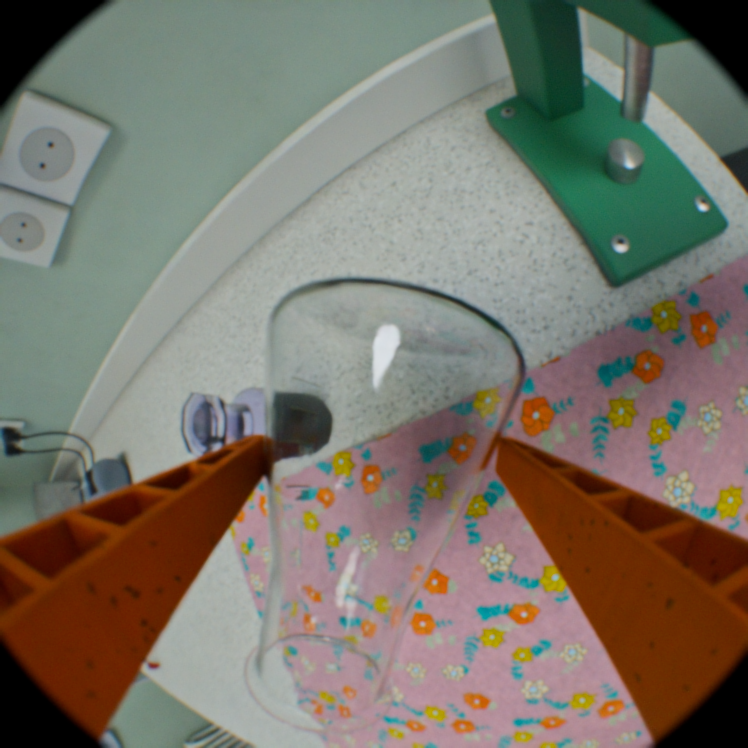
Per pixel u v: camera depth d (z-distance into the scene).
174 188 0.227
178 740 0.689
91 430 0.586
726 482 0.110
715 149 0.303
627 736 0.092
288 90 0.185
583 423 0.160
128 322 0.353
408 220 0.230
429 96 0.208
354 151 0.248
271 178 0.247
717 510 0.110
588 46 0.166
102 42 0.081
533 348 0.181
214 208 0.269
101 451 0.556
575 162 0.157
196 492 0.055
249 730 0.285
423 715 0.176
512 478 0.083
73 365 0.379
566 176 0.160
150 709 0.716
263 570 0.267
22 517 0.740
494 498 0.180
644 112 0.090
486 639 0.167
